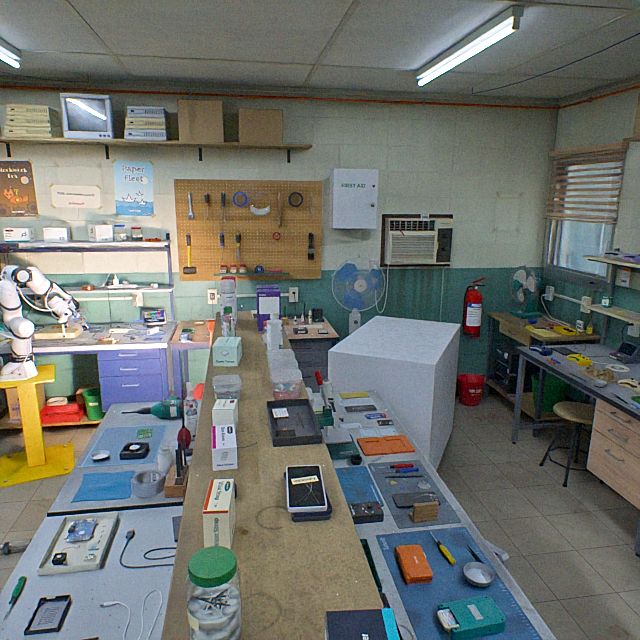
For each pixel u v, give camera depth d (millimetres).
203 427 1257
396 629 542
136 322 4107
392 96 3999
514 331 4177
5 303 3144
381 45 2775
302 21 2402
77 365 4124
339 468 1930
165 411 2321
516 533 2824
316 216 4120
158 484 1757
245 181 3969
